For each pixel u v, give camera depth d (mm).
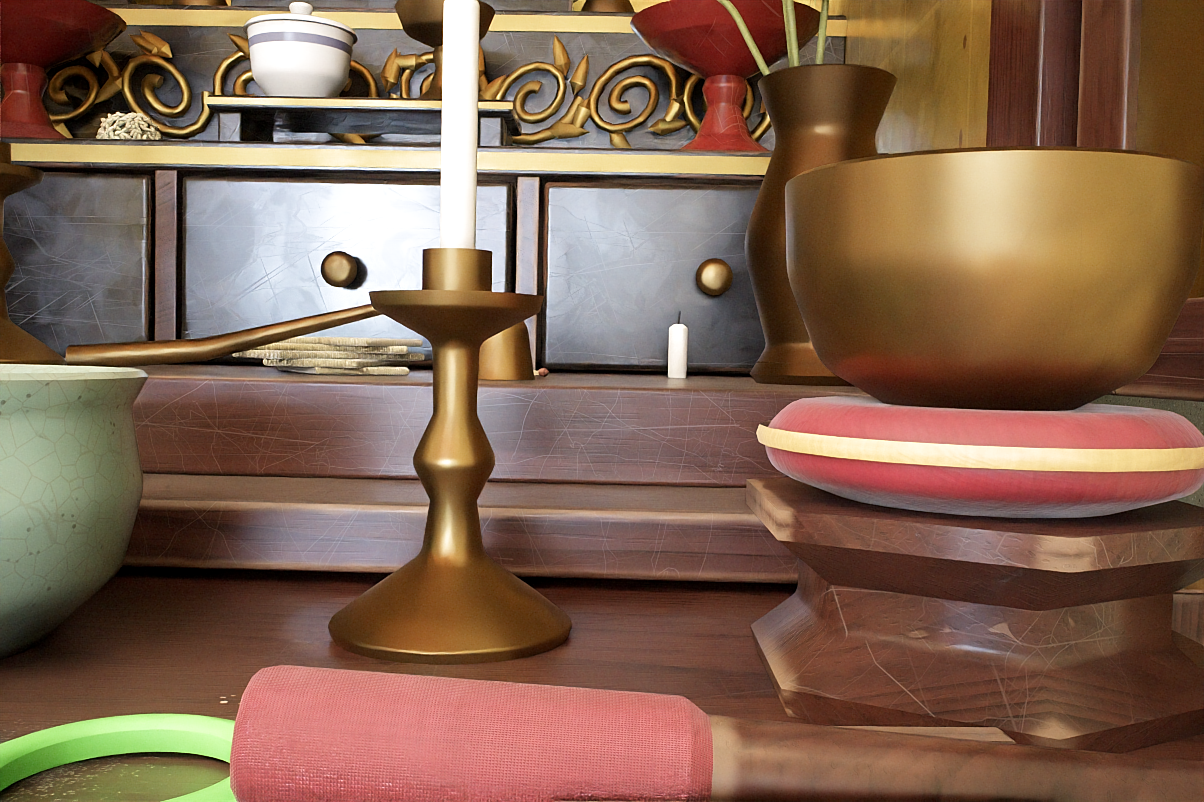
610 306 648
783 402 426
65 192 652
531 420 429
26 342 528
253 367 625
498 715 145
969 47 500
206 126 786
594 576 368
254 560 369
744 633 317
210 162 648
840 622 248
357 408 430
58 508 261
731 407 427
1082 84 392
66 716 235
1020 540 215
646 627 322
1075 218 221
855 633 246
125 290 653
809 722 241
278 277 651
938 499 230
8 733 224
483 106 672
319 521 368
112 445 281
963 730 169
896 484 230
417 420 429
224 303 652
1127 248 224
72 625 310
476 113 304
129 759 211
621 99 782
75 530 267
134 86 789
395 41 784
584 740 143
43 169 661
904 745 150
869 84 492
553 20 780
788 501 255
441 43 700
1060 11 418
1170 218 228
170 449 432
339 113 683
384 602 295
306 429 430
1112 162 221
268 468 431
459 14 300
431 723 143
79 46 712
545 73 783
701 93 781
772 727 150
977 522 229
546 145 785
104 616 321
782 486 284
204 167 650
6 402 251
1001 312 227
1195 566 234
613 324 648
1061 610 230
